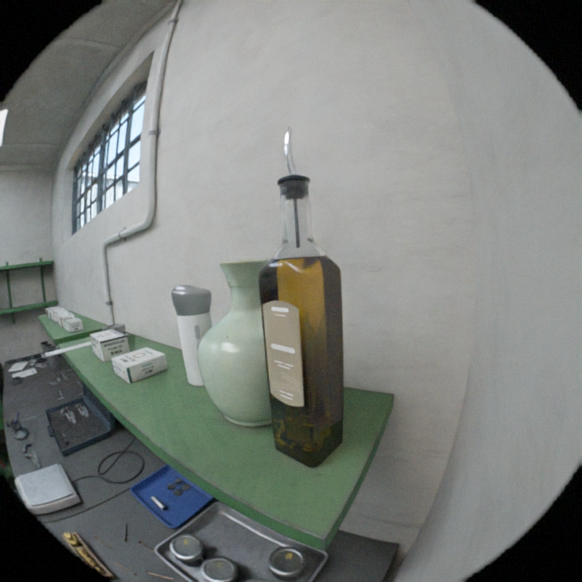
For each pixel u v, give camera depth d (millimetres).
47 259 1647
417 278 298
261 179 402
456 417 283
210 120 449
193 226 505
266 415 271
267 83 369
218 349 264
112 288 799
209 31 427
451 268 274
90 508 379
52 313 1018
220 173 448
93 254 897
